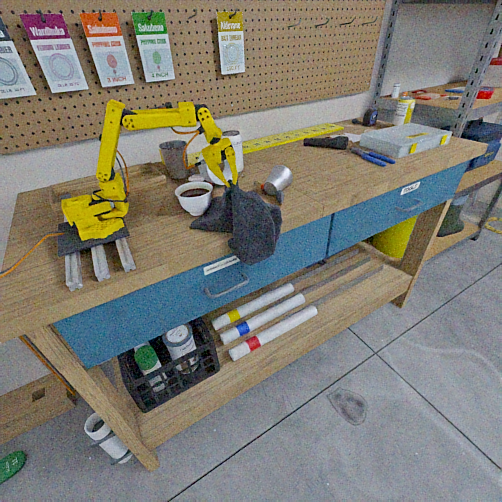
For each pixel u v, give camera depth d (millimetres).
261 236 597
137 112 526
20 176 830
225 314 1216
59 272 536
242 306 1248
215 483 978
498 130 1554
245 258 608
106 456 1057
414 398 1175
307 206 700
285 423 1121
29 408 1118
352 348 1374
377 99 1387
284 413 1151
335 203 722
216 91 974
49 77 720
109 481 995
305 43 1052
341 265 1509
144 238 617
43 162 842
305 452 1040
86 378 624
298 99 1159
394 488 947
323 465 1006
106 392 708
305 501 930
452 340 1386
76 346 544
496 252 1907
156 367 932
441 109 1164
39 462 1050
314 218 708
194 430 1115
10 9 645
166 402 973
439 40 1441
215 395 988
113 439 824
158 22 773
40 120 771
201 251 572
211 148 562
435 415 1120
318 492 947
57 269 543
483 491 931
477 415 1114
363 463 1006
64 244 564
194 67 901
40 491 981
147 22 761
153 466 996
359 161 929
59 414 1180
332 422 1116
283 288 1325
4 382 1146
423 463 998
